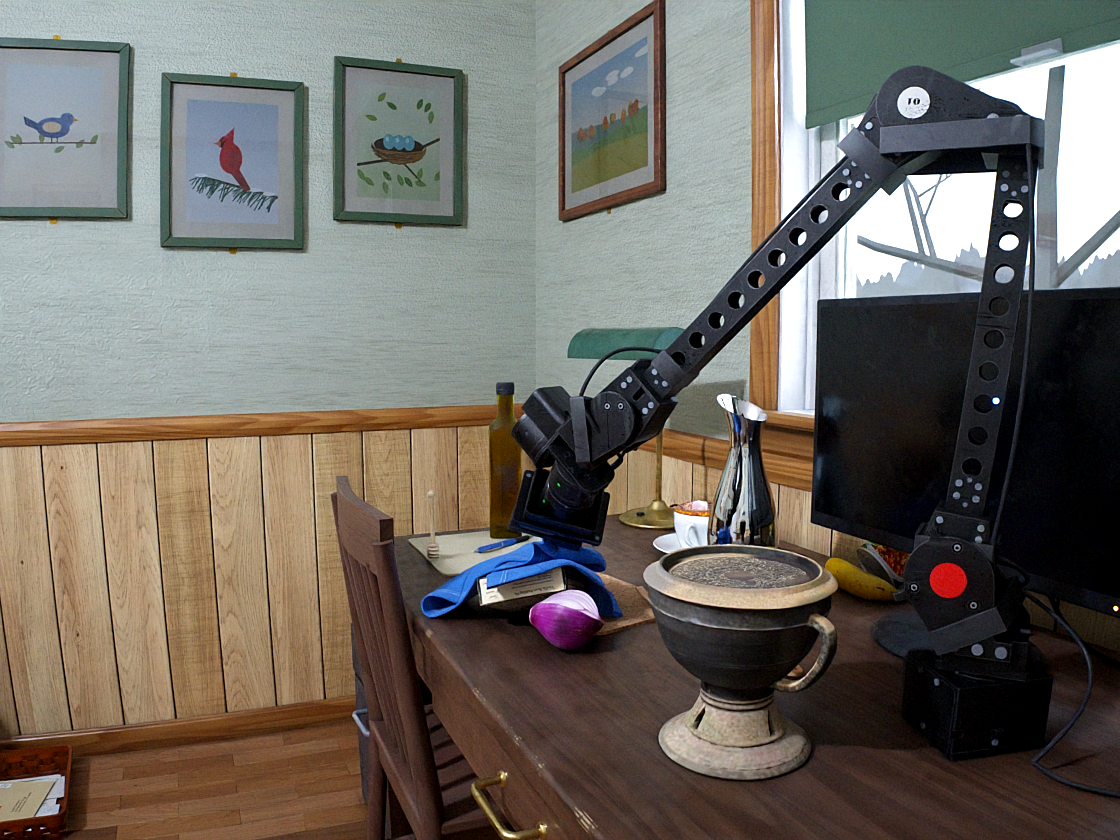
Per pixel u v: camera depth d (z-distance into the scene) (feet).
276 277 6.772
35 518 6.115
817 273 4.569
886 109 2.078
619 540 4.523
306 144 6.768
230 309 6.638
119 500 6.388
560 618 2.823
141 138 6.208
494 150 7.476
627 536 4.613
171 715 6.685
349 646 7.315
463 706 2.810
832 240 4.477
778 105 4.430
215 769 6.337
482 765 2.645
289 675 7.102
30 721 6.182
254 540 6.883
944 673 2.124
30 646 6.155
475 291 7.526
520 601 3.098
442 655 2.908
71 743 6.301
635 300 6.044
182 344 6.500
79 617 6.313
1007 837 1.673
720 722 2.109
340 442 7.128
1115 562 2.211
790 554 2.293
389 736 4.143
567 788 1.986
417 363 7.358
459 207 7.326
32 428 6.028
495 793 2.535
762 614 1.932
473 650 2.914
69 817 5.435
